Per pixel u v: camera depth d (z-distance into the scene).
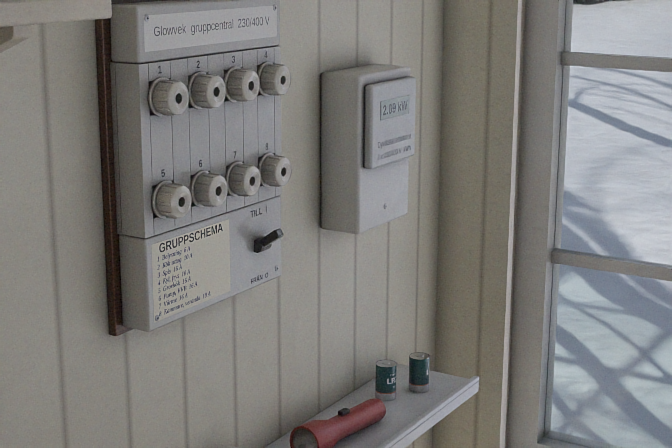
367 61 1.797
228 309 1.561
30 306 1.241
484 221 2.044
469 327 2.104
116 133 1.297
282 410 1.714
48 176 1.239
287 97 1.618
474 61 1.991
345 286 1.830
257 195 1.489
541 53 1.959
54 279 1.267
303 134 1.666
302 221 1.694
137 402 1.419
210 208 1.405
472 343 2.107
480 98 1.999
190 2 1.323
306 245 1.712
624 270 1.983
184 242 1.369
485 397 2.116
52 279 1.264
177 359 1.477
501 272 2.046
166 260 1.344
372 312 1.920
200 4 1.337
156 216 1.324
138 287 1.328
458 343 2.123
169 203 1.297
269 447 1.682
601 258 2.001
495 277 2.055
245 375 1.617
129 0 1.295
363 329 1.900
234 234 1.456
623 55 1.917
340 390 1.860
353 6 1.739
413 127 1.776
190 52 1.333
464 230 2.069
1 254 1.195
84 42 1.259
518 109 1.988
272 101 1.490
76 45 1.249
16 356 1.232
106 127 1.291
